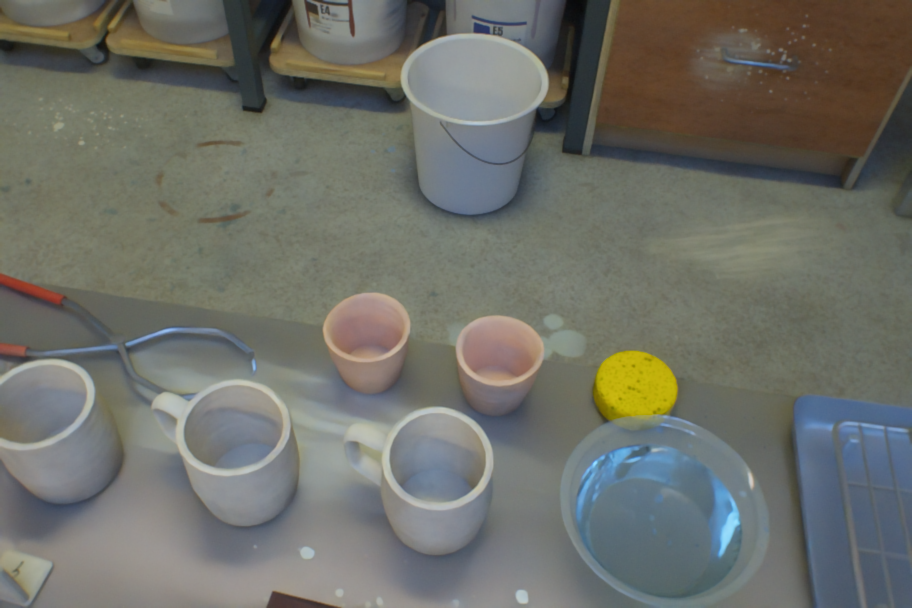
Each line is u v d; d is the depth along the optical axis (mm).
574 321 1594
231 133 1898
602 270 1675
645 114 1755
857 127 1697
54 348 769
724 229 1755
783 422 742
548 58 1879
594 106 1782
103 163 1826
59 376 663
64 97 1960
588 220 1760
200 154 1852
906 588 651
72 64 2038
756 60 1620
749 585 650
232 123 1920
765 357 1554
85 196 1762
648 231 1745
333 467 702
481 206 1737
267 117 1936
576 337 1569
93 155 1841
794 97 1668
